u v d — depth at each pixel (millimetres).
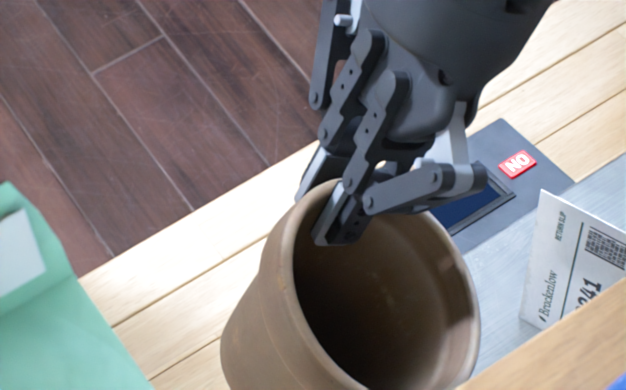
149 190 2116
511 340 921
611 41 1092
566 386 463
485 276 945
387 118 661
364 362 763
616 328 473
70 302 455
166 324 979
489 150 1021
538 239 849
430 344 735
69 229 2085
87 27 2277
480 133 1032
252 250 1007
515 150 1017
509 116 1059
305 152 1048
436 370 723
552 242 843
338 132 702
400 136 664
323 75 710
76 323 451
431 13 613
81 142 2163
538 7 617
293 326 663
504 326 926
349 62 683
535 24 629
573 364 467
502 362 468
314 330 782
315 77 716
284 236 679
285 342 670
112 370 441
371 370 757
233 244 1010
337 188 702
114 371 441
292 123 2170
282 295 666
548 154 1041
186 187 2117
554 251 849
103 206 2104
